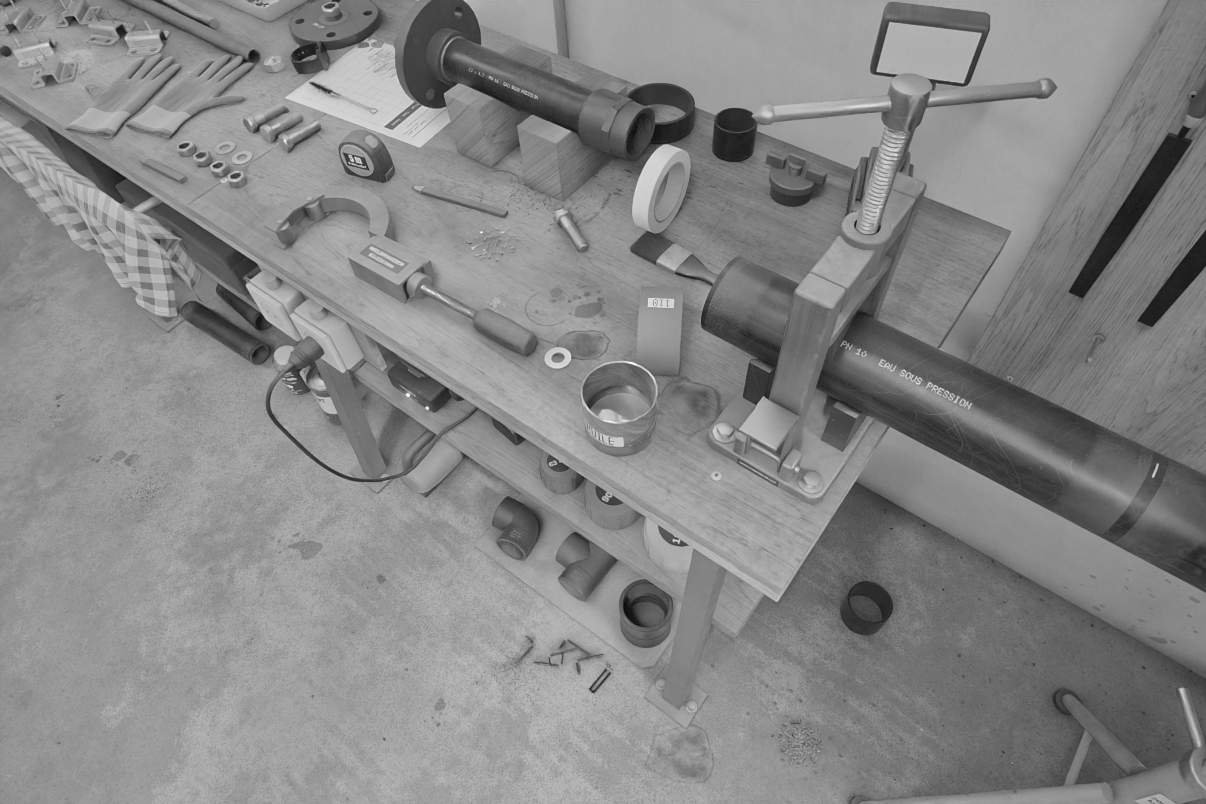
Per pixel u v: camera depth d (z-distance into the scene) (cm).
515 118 112.1
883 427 83.5
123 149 120.4
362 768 145.0
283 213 103.7
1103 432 66.3
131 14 146.4
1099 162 92.0
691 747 144.6
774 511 78.2
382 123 120.9
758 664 153.0
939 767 140.5
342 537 173.8
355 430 166.3
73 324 217.1
